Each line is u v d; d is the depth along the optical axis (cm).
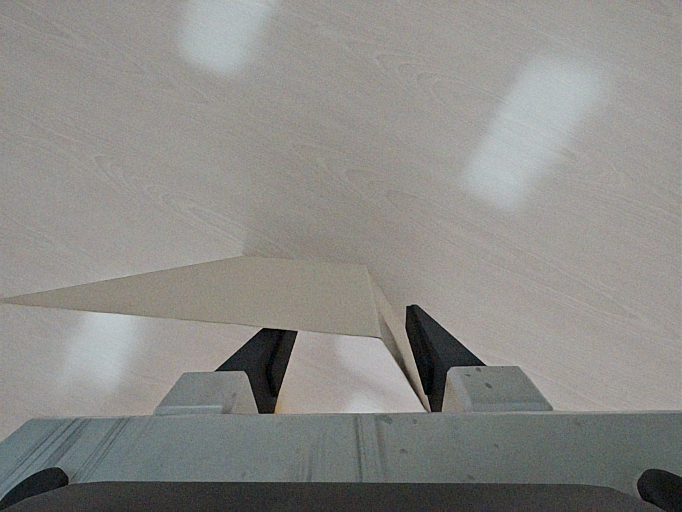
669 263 23.2
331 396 27.1
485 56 22.2
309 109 23.7
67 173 26.0
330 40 22.8
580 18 21.3
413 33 22.3
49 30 24.3
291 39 23.0
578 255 23.7
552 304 24.4
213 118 24.3
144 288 10.9
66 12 24.0
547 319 24.6
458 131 23.0
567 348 24.8
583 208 23.1
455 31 22.1
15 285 27.9
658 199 22.6
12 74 25.1
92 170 25.7
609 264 23.6
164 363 27.9
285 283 13.9
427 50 22.4
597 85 21.9
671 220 22.8
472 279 24.6
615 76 21.7
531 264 24.0
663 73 21.4
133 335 27.7
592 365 24.8
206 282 12.9
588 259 23.6
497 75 22.3
